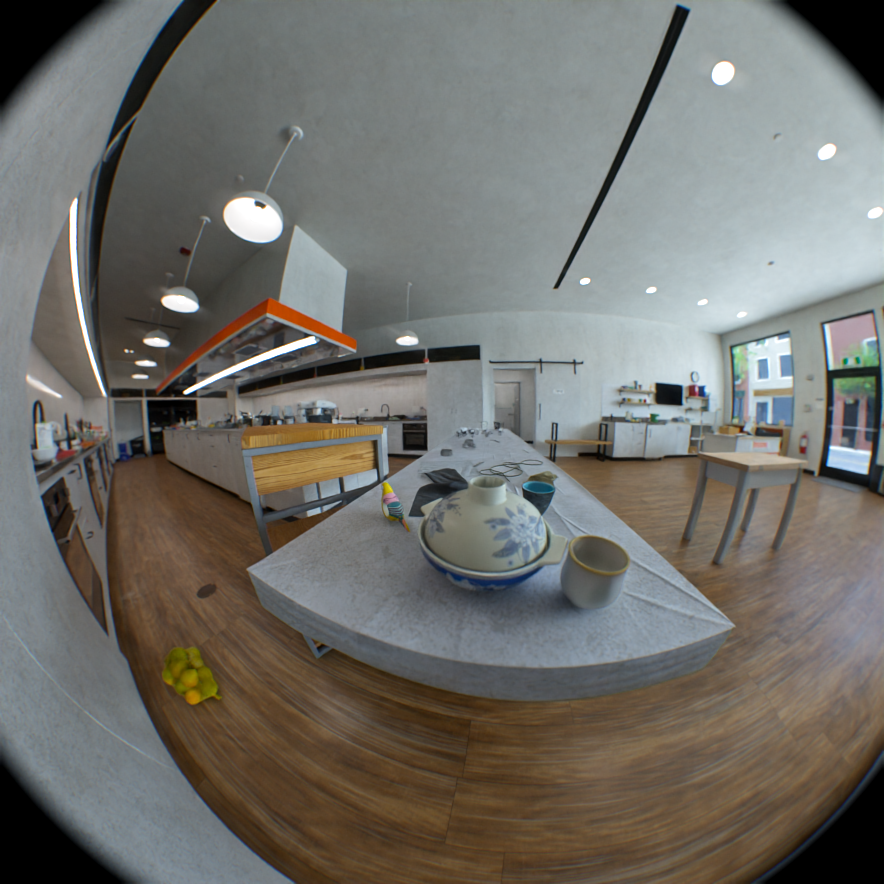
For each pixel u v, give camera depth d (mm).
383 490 479
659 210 978
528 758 196
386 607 220
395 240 2123
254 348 2095
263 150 568
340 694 395
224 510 1561
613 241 1687
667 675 90
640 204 1025
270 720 225
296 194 1133
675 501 1565
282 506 1577
